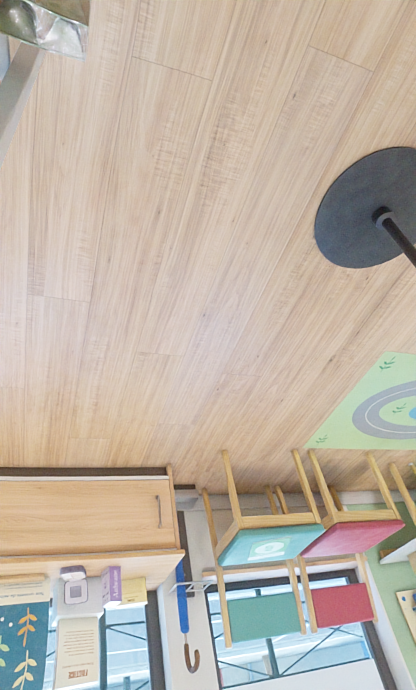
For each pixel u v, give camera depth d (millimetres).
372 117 1103
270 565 2480
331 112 1077
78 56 576
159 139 1054
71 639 1809
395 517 2318
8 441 1867
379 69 1017
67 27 601
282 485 2737
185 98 995
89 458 2087
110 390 1733
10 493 1903
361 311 1649
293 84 1012
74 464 2103
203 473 2421
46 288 1317
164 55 921
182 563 2310
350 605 2339
